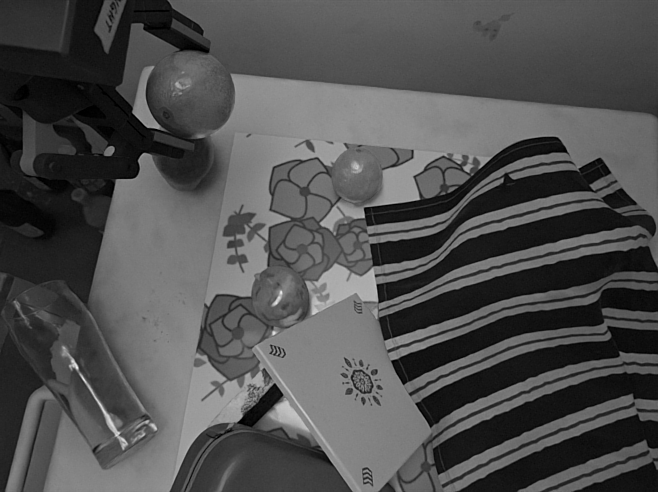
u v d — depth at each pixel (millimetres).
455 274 536
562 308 525
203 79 335
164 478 541
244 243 602
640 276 535
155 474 542
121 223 610
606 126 640
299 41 711
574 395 558
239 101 649
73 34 164
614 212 525
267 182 621
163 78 331
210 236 606
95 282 595
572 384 560
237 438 416
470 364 550
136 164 313
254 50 740
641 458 536
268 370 459
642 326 567
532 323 551
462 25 648
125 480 541
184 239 605
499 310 547
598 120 642
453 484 522
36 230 1440
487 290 537
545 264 522
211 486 390
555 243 523
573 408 555
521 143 562
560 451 544
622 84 724
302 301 543
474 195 573
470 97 654
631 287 542
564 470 540
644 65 682
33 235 1454
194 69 334
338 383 488
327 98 650
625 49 658
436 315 531
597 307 515
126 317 583
